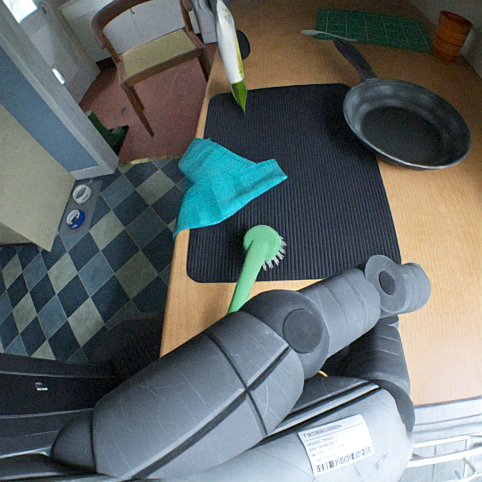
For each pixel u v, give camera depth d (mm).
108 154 1654
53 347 1318
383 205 329
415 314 273
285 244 320
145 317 1038
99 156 1587
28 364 574
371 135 374
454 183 325
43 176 1506
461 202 312
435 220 310
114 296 1375
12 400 451
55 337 1340
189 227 359
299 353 62
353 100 381
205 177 381
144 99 2066
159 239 1462
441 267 286
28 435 426
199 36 2245
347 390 60
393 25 517
